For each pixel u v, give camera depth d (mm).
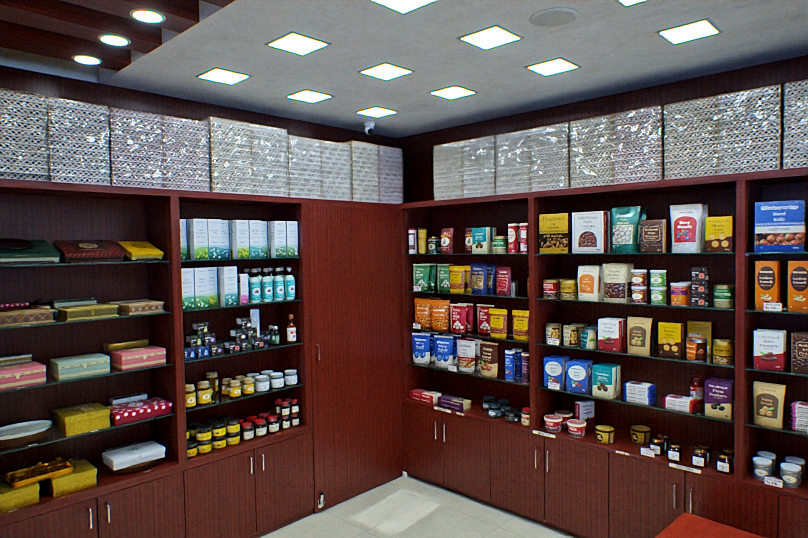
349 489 4150
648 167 3154
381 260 4352
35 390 2995
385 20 2390
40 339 3008
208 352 3385
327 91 3455
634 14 2369
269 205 3930
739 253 2841
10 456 2919
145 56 2783
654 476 3176
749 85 3103
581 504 3490
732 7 2314
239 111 3851
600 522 3408
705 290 2986
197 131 3289
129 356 3047
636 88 3499
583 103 3766
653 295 3175
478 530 3678
